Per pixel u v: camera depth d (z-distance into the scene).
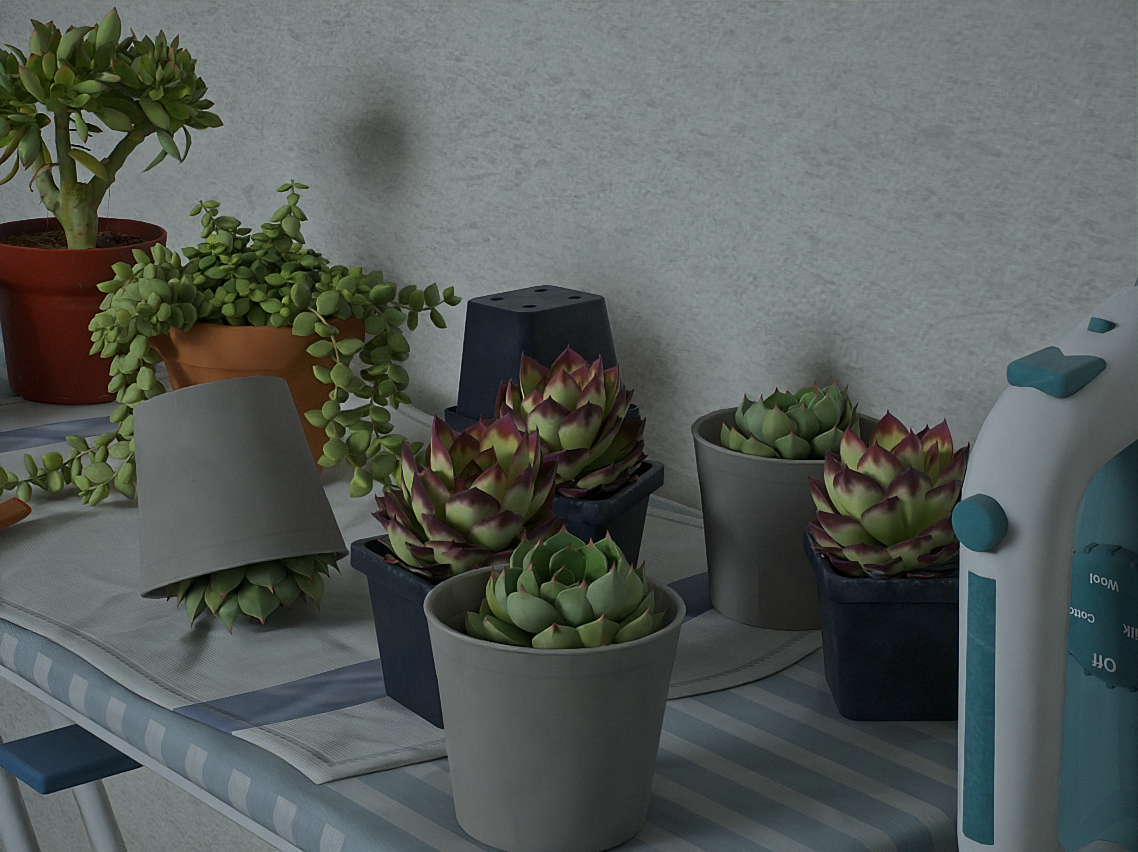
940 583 0.907
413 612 0.906
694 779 0.877
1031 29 1.081
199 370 1.172
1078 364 0.682
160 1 1.653
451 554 0.888
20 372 1.355
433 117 1.435
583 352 1.103
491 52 1.382
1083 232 1.077
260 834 0.889
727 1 1.227
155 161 1.354
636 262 1.315
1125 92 1.047
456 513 0.891
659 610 0.843
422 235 1.463
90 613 1.030
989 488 0.679
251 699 0.940
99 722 0.962
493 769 0.805
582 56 1.321
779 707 0.945
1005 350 1.123
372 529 1.150
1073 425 0.676
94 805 1.424
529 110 1.364
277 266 1.201
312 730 0.911
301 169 1.553
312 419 1.162
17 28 1.818
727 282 1.261
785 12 1.197
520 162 1.378
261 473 0.993
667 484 1.325
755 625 1.026
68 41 1.312
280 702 0.938
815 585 1.015
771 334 1.242
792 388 1.237
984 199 1.118
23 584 1.064
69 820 1.972
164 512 0.993
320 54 1.515
